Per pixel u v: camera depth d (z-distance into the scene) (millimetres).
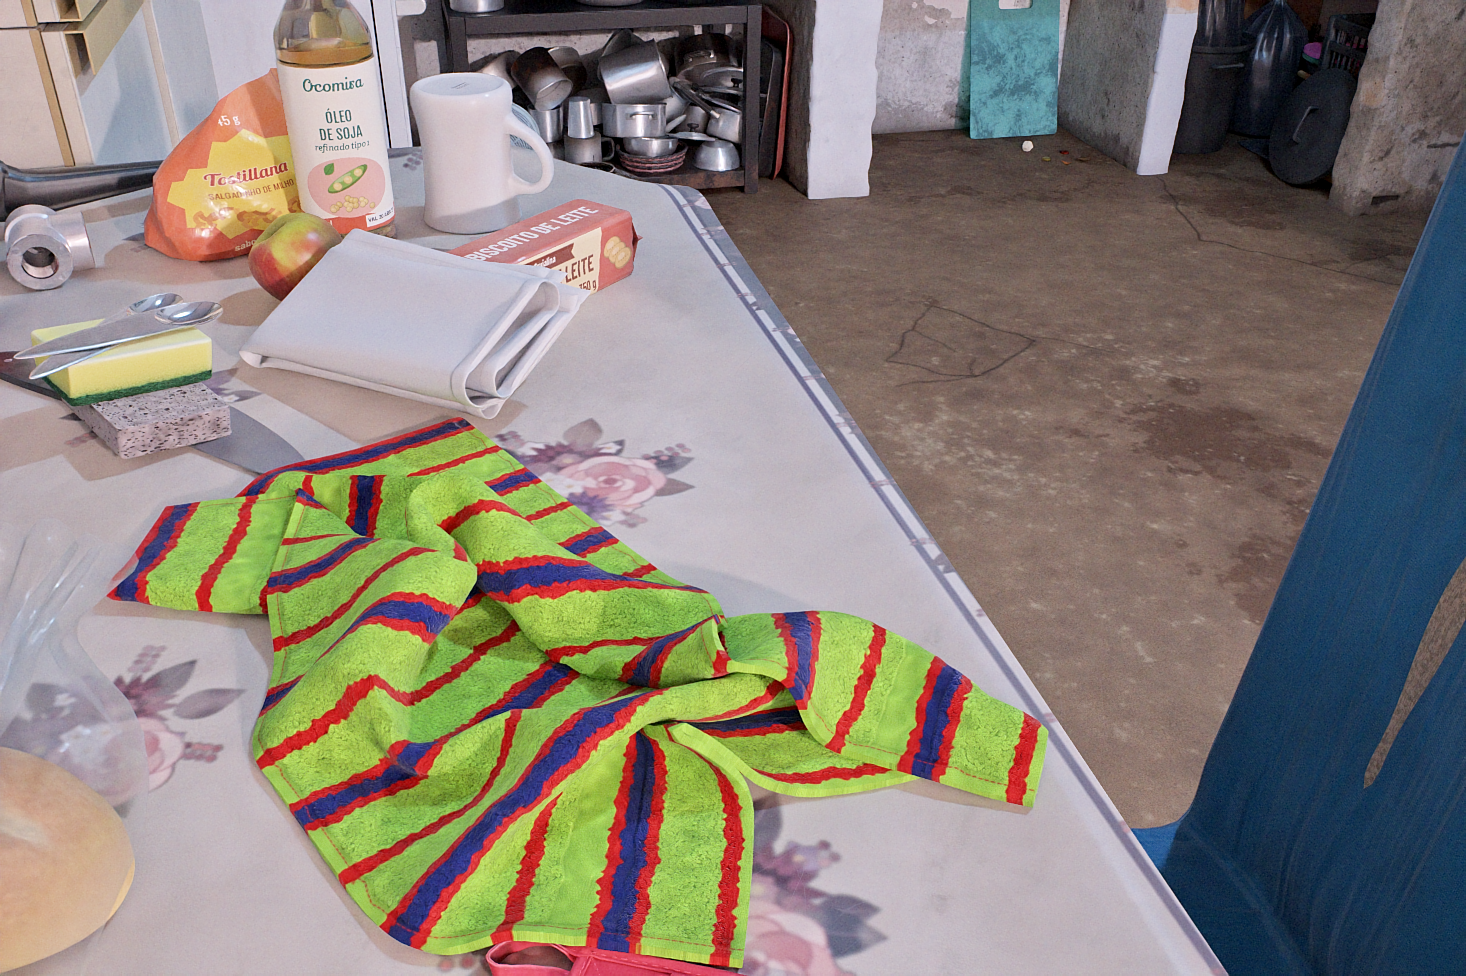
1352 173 3531
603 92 3778
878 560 712
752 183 3652
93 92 1279
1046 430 2514
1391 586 786
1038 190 3724
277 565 688
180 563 695
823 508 762
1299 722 877
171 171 1063
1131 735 1782
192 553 709
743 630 638
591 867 530
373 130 1045
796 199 3635
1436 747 733
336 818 552
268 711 604
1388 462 789
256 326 982
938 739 582
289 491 749
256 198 1082
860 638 619
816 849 545
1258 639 925
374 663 579
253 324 985
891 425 2524
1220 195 3704
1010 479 2357
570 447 831
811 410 854
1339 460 834
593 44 3822
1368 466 806
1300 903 876
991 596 2051
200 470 802
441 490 682
